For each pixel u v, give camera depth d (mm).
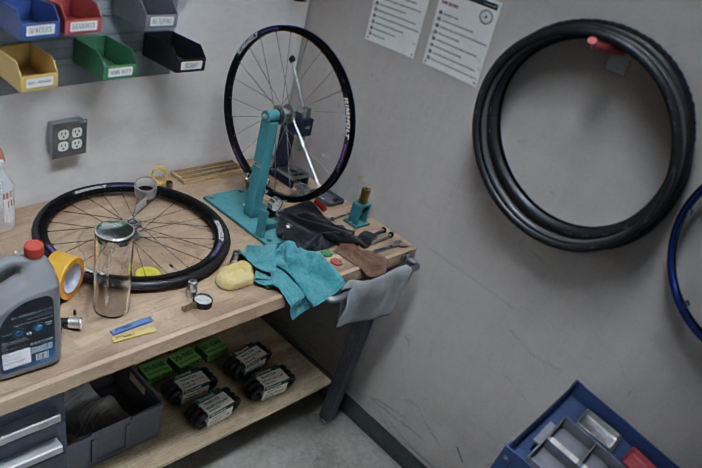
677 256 1301
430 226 1964
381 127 1979
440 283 2011
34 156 1798
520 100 1527
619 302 1486
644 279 1401
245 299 1645
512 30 1455
